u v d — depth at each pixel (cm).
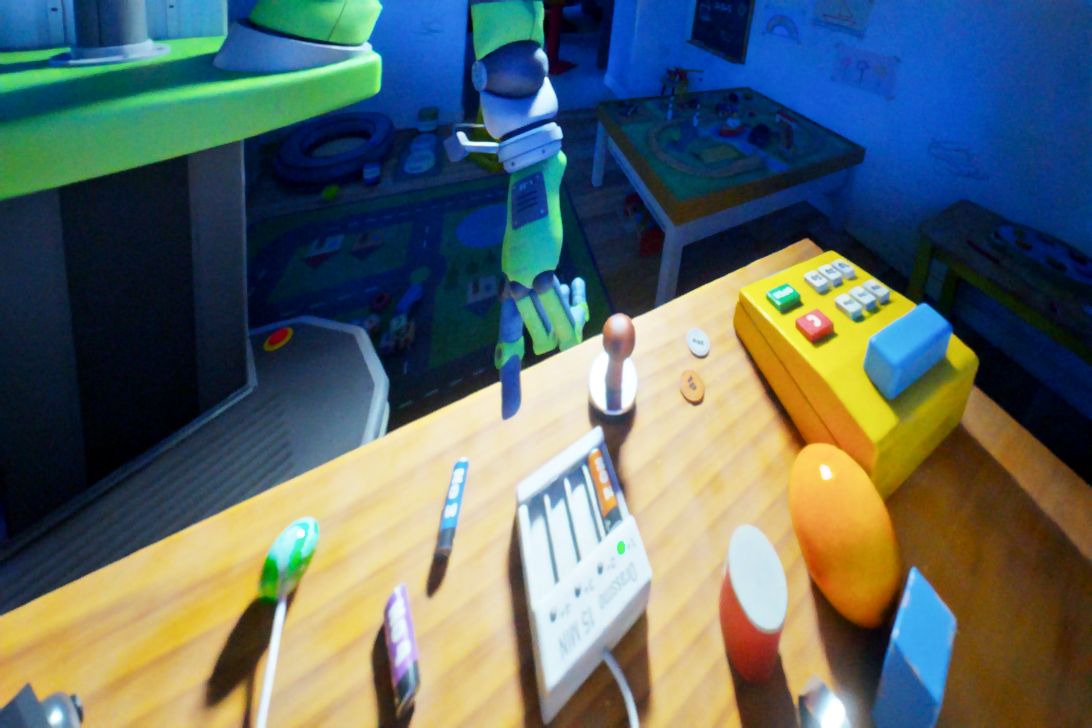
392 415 84.8
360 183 161.3
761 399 39.0
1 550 48.5
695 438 35.1
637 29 281.6
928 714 20.3
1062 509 33.3
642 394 38.1
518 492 28.8
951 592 27.8
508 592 25.4
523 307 26.4
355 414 67.0
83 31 41.9
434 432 33.2
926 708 20.3
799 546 27.6
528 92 34.7
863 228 162.2
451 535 26.9
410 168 171.8
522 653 23.3
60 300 49.0
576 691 22.3
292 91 46.1
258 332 78.3
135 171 52.5
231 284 63.6
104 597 23.4
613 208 165.6
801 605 26.4
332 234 132.4
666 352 42.6
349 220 139.7
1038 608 27.6
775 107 204.6
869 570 24.7
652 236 140.3
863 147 163.3
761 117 187.3
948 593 27.8
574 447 31.8
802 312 42.0
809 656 24.4
